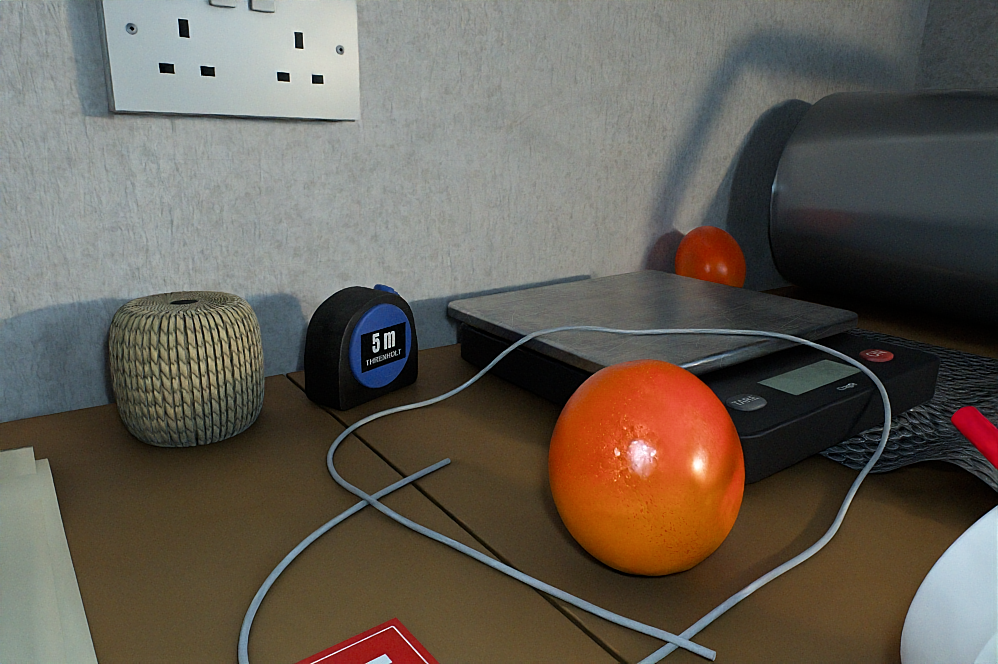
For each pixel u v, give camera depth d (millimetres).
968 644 160
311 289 504
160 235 436
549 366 420
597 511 240
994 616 155
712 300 506
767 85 753
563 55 585
